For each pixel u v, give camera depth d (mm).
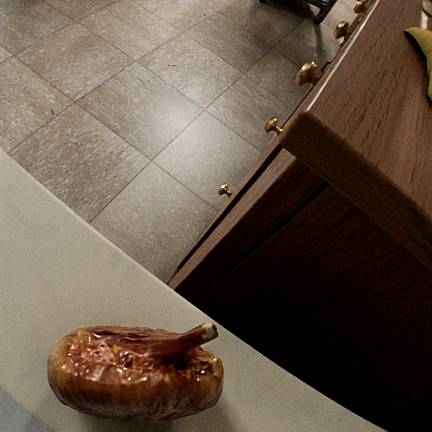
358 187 149
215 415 123
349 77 168
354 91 163
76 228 140
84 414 108
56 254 132
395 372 241
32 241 131
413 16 287
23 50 1140
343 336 244
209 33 1526
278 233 209
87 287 130
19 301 119
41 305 121
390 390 262
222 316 316
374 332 223
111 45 1288
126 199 1012
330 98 152
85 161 1023
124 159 1071
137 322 131
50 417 103
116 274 137
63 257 132
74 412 107
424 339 201
